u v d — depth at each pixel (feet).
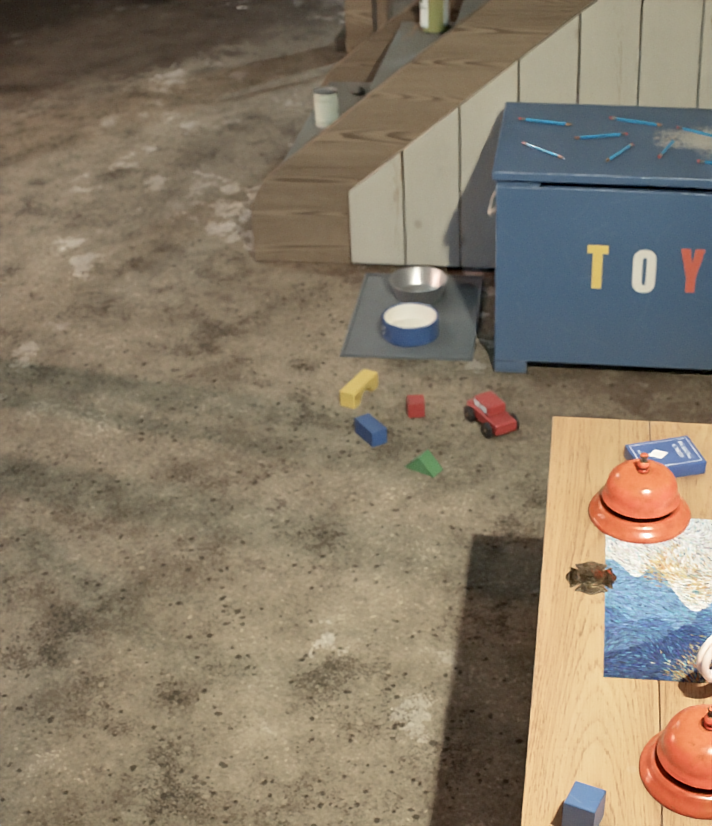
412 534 7.916
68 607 7.444
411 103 10.274
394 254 10.934
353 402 9.122
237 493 8.344
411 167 10.500
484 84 10.100
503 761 6.339
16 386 9.599
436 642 7.094
